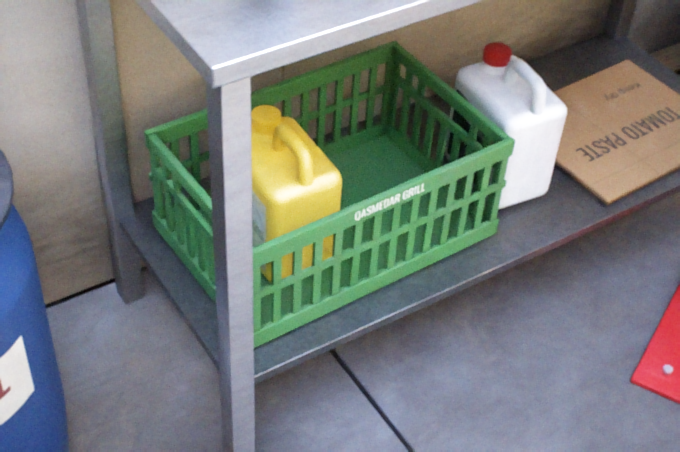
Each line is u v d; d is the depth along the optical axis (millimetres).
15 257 1445
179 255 1854
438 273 1866
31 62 1710
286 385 1957
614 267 2199
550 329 2075
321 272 1846
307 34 1262
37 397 1581
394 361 2005
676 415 1942
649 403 1958
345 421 1906
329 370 1985
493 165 1847
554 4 2319
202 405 1919
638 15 2509
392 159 2062
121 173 1860
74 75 1770
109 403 1914
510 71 1876
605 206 2002
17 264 1448
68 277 2053
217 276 1523
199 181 1900
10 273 1429
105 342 2012
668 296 2147
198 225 1721
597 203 2007
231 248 1453
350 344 2030
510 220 1966
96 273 2087
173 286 1821
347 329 1768
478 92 1894
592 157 2082
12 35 1662
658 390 1966
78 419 1888
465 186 1791
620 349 2046
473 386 1971
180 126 1789
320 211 1731
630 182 2034
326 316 1787
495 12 2232
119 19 1748
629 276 2182
